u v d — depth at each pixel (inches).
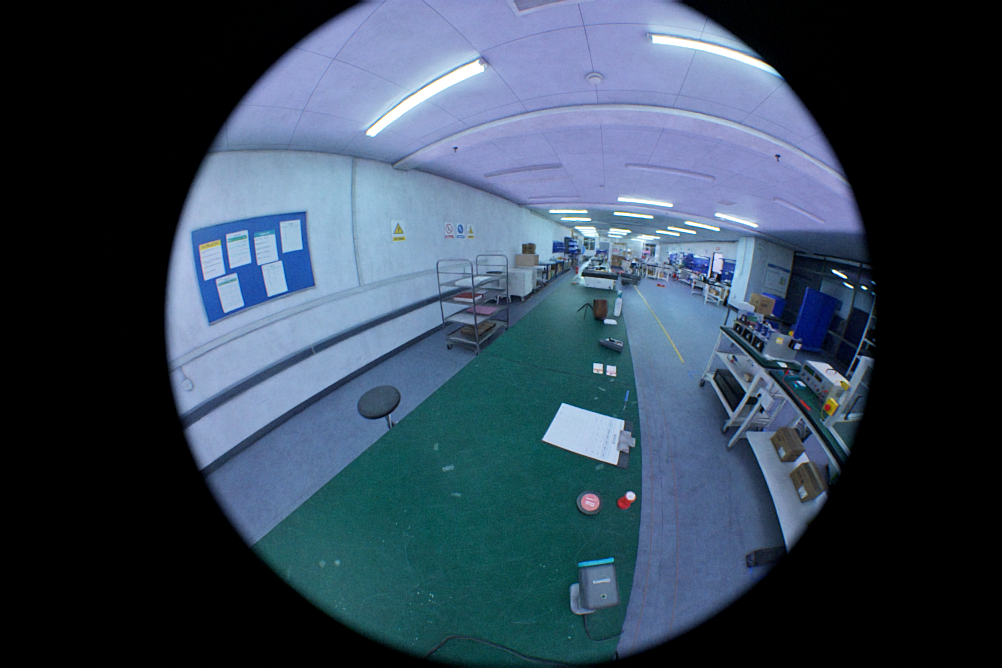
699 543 17.60
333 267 62.58
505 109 45.02
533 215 264.34
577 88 32.69
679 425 54.18
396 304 98.69
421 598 5.59
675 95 24.25
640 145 57.84
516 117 48.85
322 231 54.07
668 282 366.28
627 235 546.20
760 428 37.32
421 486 17.06
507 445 24.00
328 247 58.42
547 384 36.49
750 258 149.21
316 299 57.58
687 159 55.89
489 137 61.00
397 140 53.76
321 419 50.42
